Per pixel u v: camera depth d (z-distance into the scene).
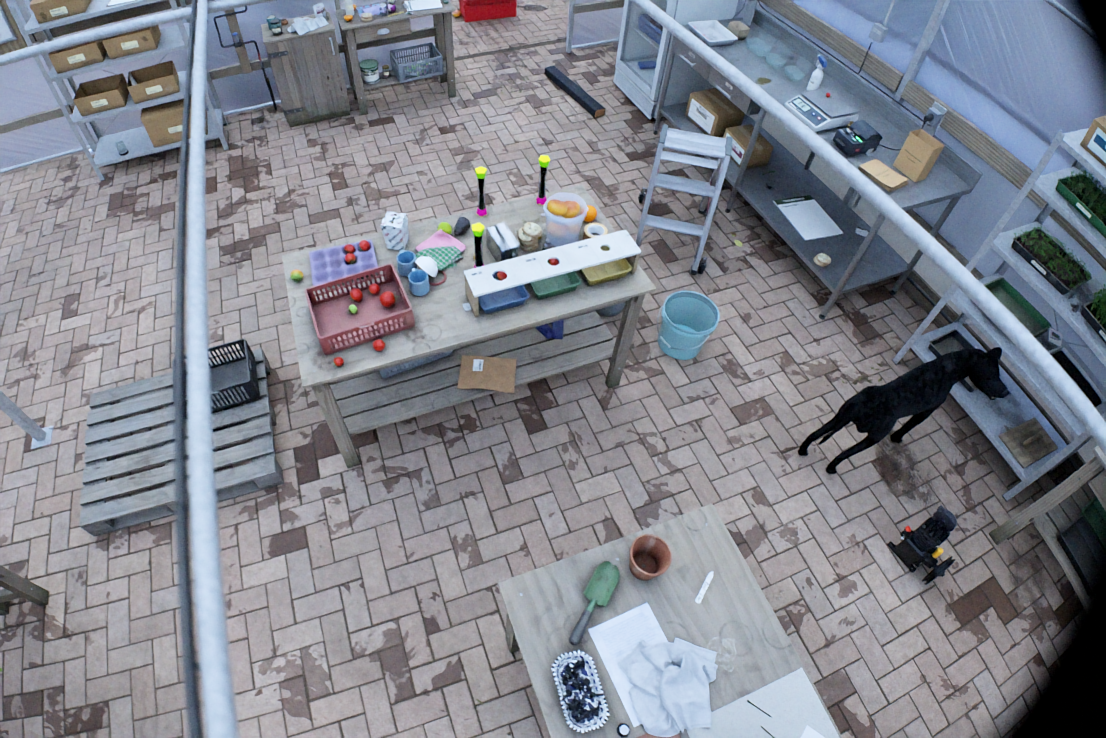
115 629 2.475
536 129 4.925
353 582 2.626
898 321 3.516
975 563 2.543
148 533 2.772
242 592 2.596
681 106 4.678
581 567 1.884
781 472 2.912
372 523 2.803
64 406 3.250
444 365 3.094
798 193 3.952
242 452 2.901
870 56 3.409
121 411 3.063
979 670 2.229
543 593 1.835
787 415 3.122
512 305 2.559
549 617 1.788
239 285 3.838
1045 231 2.588
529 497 2.872
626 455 3.004
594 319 3.272
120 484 2.790
